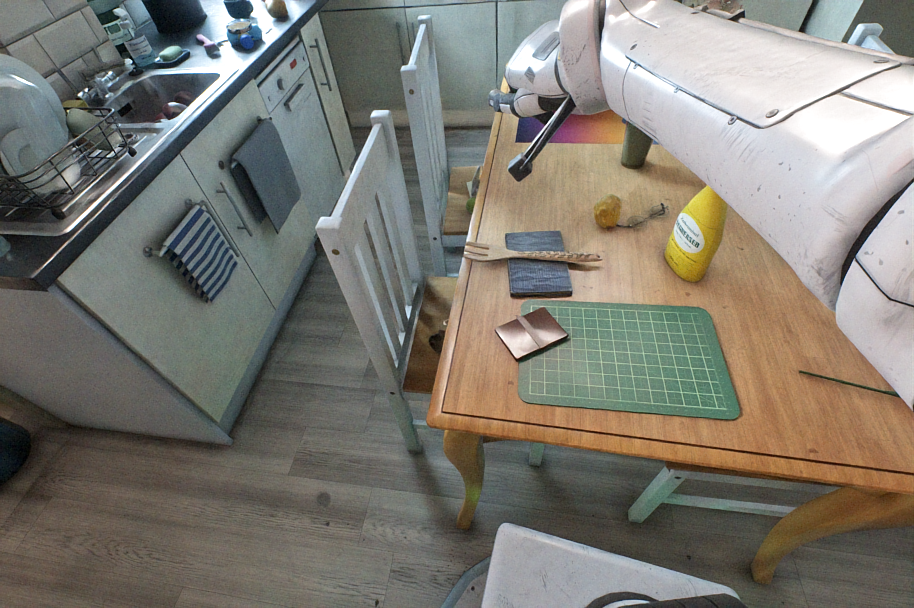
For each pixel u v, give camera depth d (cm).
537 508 134.6
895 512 72.7
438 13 234.0
